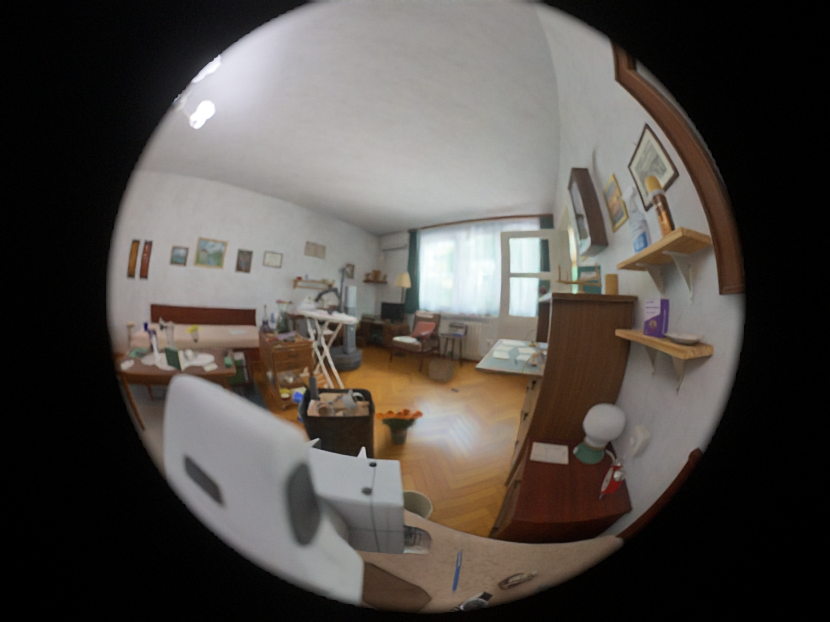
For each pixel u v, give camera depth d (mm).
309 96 623
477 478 690
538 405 604
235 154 851
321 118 911
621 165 324
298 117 806
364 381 2036
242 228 1702
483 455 896
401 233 4008
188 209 788
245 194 1599
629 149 220
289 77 349
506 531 173
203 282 1237
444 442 1065
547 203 2131
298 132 989
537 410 602
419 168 1821
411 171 1882
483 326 2814
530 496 239
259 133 774
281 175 1576
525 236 2343
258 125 671
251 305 1959
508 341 1325
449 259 3180
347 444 661
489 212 2783
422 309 3676
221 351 882
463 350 3003
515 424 1216
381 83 670
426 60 476
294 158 1347
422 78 644
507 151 1352
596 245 710
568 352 568
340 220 3307
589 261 1009
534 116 818
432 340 2888
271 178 1565
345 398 775
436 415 1441
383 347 3760
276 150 1116
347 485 60
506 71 470
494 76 544
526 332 2295
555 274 2127
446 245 3262
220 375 610
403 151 1523
